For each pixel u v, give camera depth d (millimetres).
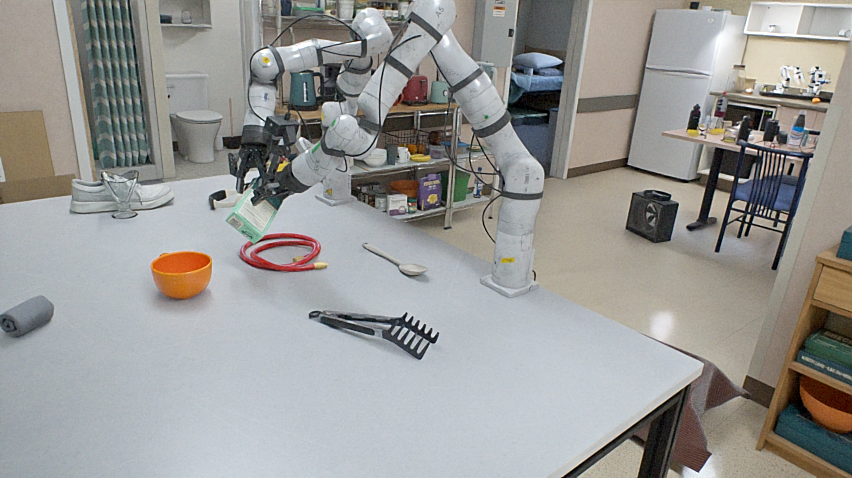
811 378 2202
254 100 1481
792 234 2273
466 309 1383
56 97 2868
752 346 2942
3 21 2647
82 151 3002
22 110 2797
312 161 1294
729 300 3424
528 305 1420
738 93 5451
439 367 1152
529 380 1129
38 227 1694
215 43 5821
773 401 2139
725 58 5566
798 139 4028
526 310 1396
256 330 1240
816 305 1971
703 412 2364
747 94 5415
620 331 1328
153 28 4587
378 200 3980
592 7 5238
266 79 1517
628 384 1136
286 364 1130
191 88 5618
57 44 2803
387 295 1426
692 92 5618
